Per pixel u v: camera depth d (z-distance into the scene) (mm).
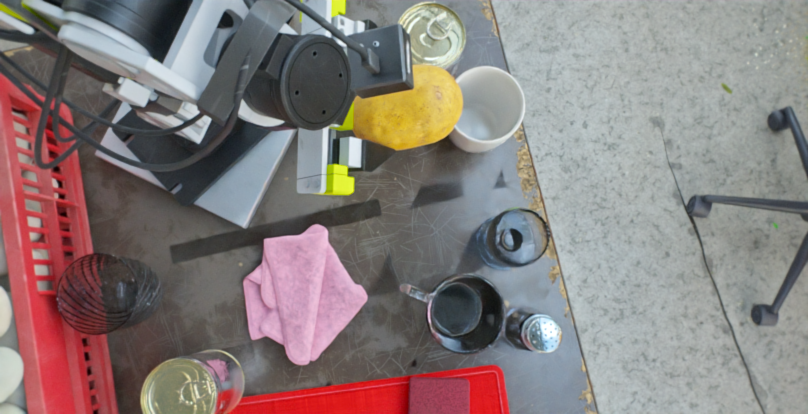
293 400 691
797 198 1634
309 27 490
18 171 589
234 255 711
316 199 718
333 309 692
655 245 1618
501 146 726
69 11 340
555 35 1677
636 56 1673
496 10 1684
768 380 1583
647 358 1587
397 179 721
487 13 744
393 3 744
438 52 628
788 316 1601
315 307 687
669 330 1595
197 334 701
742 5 1690
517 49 1673
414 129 534
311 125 372
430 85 525
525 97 1658
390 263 711
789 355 1590
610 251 1616
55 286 628
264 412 690
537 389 697
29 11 347
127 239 712
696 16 1685
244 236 713
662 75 1667
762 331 1596
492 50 739
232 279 708
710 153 1645
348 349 700
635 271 1611
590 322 1596
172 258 710
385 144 546
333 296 693
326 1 479
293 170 722
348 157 489
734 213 1629
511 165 724
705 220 1626
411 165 723
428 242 714
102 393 670
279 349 700
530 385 697
